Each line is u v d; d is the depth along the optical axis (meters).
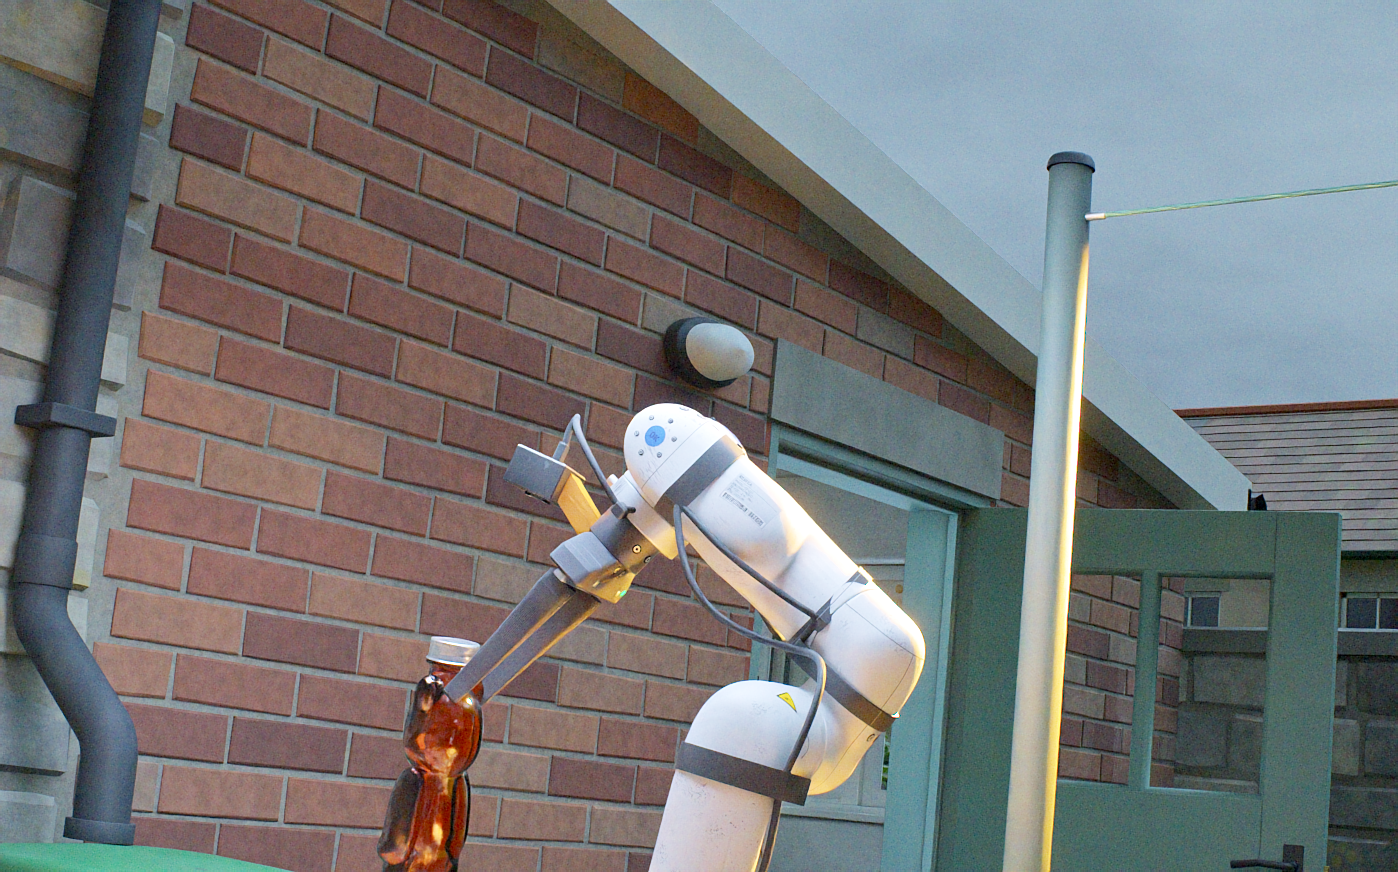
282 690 2.780
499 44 3.195
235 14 2.761
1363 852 4.793
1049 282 1.839
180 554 2.650
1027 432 4.556
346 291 2.907
